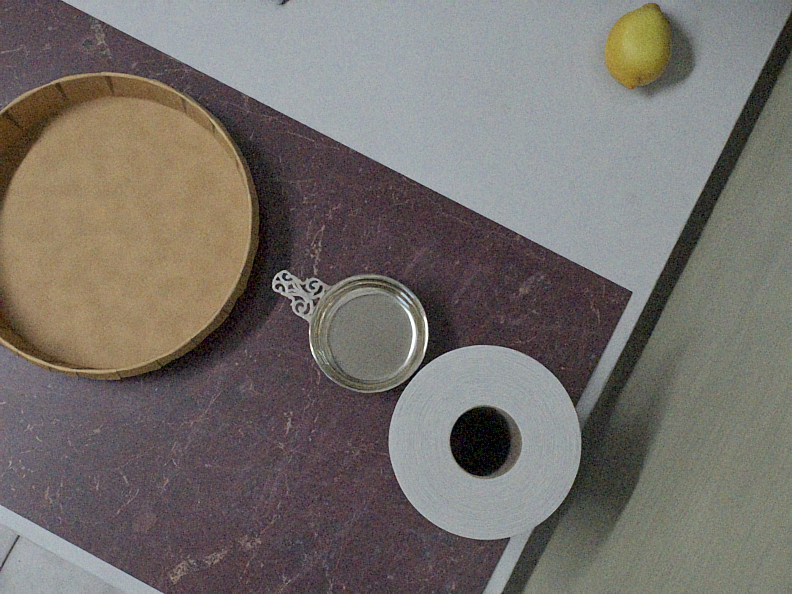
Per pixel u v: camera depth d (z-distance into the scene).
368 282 0.885
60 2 0.924
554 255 0.896
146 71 0.916
